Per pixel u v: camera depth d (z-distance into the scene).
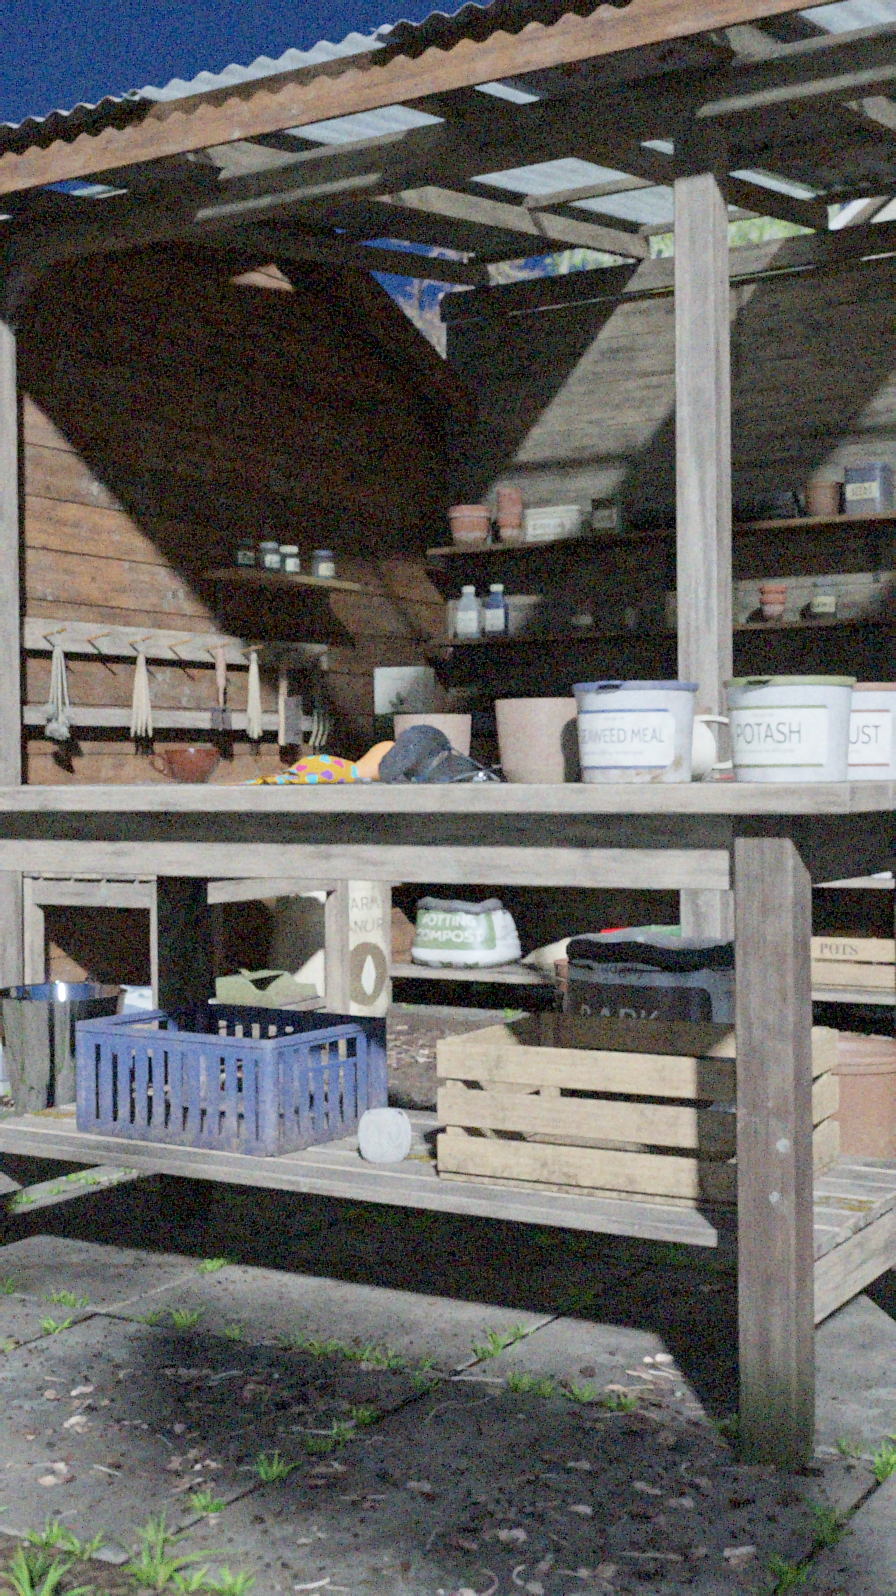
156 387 5.310
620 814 2.200
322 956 5.444
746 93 3.578
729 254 6.055
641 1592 1.779
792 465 5.995
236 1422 2.254
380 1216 3.283
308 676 5.953
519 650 6.522
